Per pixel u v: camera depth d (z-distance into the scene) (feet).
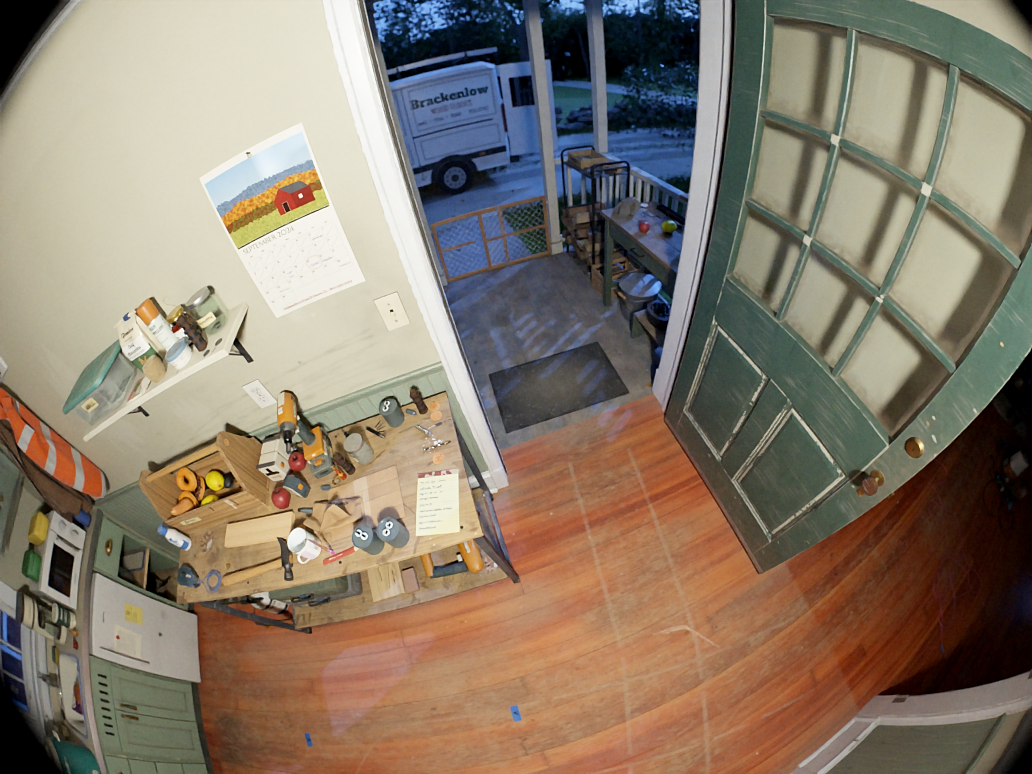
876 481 2.216
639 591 4.777
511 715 3.762
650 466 6.099
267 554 2.834
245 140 1.629
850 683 2.982
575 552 5.299
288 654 4.252
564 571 5.123
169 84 1.000
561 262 10.554
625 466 6.161
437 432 3.641
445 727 3.648
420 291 3.047
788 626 3.942
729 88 2.544
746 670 3.685
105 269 1.513
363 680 4.087
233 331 2.208
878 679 2.804
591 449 6.458
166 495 2.826
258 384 3.057
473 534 2.918
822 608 3.952
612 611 4.640
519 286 9.943
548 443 6.638
